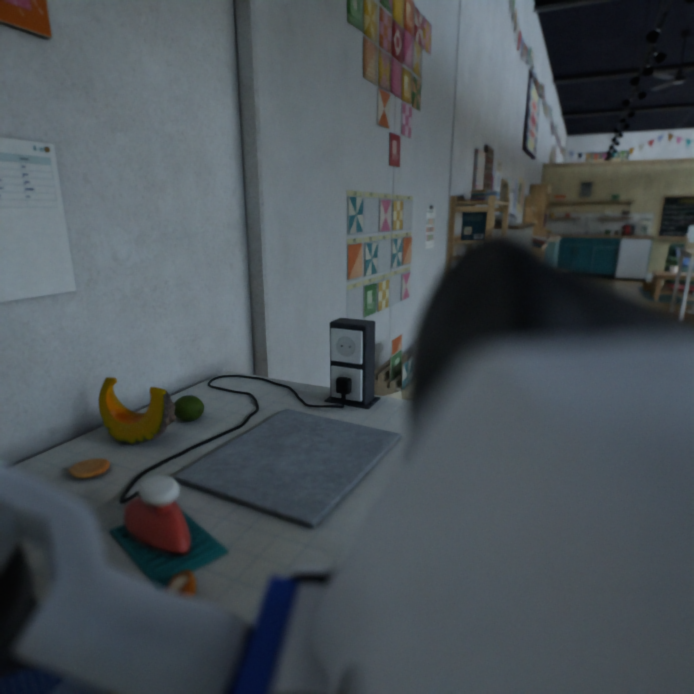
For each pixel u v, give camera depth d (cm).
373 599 9.5
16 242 93.0
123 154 112.5
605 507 6.9
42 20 91.7
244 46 141.3
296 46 161.2
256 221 154.5
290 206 169.3
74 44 99.1
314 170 181.1
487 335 21.0
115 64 108.0
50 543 32.2
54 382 103.8
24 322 96.6
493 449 9.9
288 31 156.2
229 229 149.4
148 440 102.8
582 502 7.2
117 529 74.0
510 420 10.1
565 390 10.6
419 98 276.1
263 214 154.6
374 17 211.3
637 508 6.6
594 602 6.0
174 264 130.7
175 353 134.9
